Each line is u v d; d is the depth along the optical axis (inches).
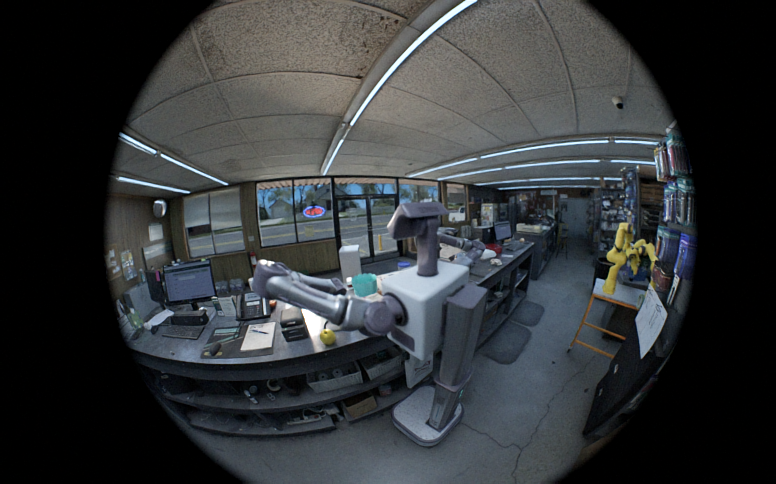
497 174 181.78
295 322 25.16
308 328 28.90
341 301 15.57
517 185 267.71
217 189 92.64
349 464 11.52
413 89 41.57
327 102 43.11
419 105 51.64
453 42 20.34
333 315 14.51
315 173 140.59
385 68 29.28
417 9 11.68
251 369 14.94
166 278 13.13
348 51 22.72
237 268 110.97
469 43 19.65
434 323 17.84
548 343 46.24
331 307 14.75
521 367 40.59
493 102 43.90
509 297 72.56
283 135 57.65
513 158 110.23
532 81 26.09
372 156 113.72
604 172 78.33
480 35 16.21
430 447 18.54
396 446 19.62
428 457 15.02
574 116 32.68
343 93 40.07
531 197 295.62
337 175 161.71
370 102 47.89
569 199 221.50
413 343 17.87
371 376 32.31
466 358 17.47
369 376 31.77
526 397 26.47
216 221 96.23
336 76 31.14
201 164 44.91
